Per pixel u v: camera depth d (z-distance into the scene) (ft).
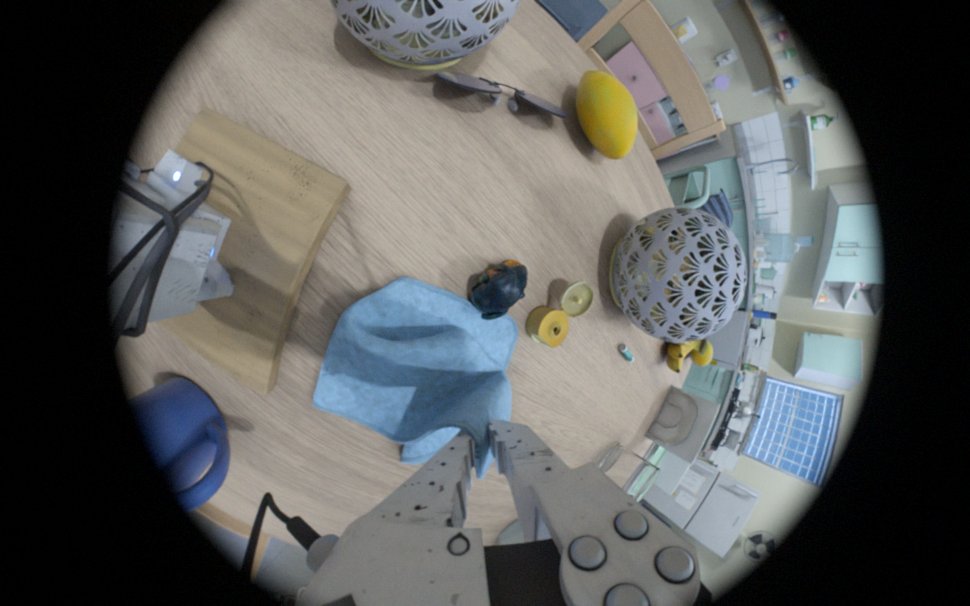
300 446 0.307
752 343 3.735
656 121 2.916
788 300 3.092
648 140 1.421
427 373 0.412
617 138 0.483
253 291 0.248
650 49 0.788
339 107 0.320
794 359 2.623
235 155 0.199
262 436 0.261
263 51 0.183
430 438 0.403
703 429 0.811
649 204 0.838
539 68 0.540
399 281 0.400
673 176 1.529
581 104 0.490
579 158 0.619
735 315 3.028
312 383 0.336
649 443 1.207
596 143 0.551
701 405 0.927
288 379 0.310
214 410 0.191
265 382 0.254
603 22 0.792
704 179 1.117
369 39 0.303
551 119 0.565
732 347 2.911
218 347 0.204
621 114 0.433
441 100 0.421
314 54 0.257
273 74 0.220
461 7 0.198
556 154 0.576
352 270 0.376
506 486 0.580
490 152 0.487
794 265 2.550
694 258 0.647
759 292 3.486
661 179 0.918
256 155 0.224
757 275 3.408
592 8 1.551
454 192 0.457
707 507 1.823
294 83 0.255
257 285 0.252
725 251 0.342
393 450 0.415
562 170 0.587
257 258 0.250
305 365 0.331
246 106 0.208
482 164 0.480
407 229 0.420
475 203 0.480
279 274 0.274
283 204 0.267
